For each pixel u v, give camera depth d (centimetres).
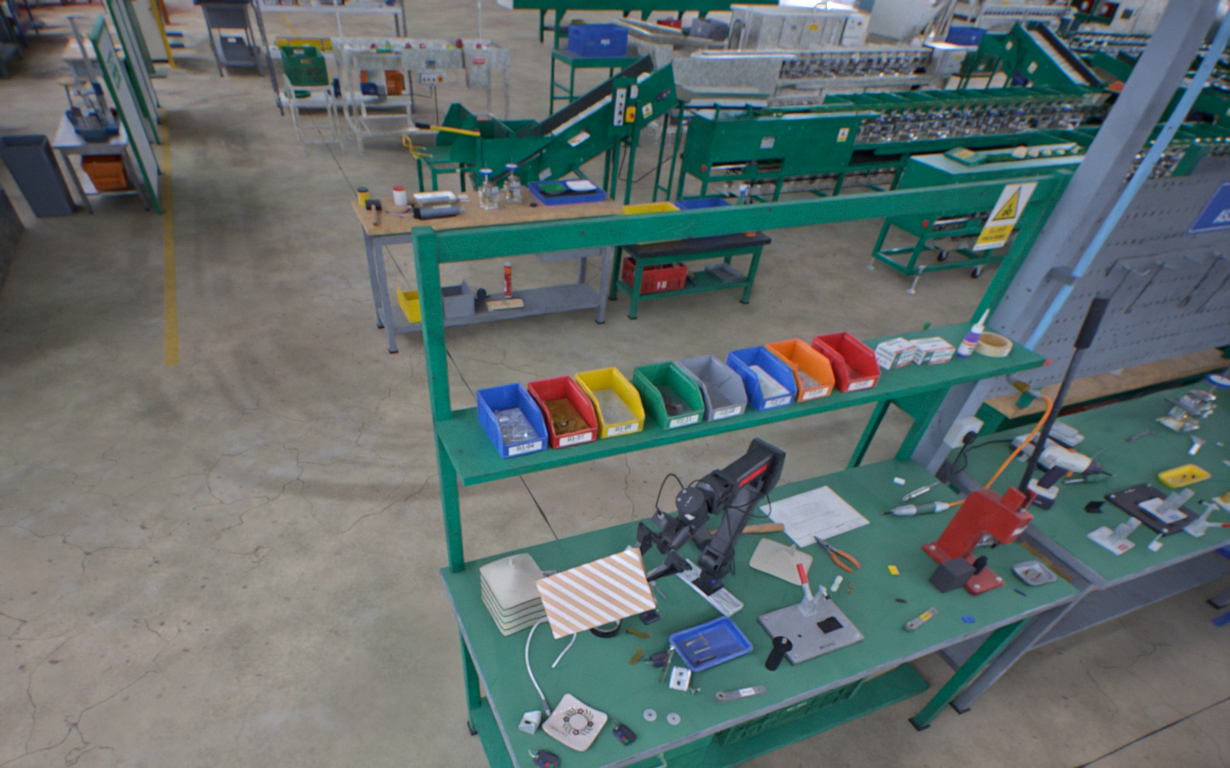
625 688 158.9
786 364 154.9
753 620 176.0
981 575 190.1
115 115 597.8
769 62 814.5
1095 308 144.4
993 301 186.4
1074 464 203.5
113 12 638.6
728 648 168.7
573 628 143.7
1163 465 237.1
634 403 145.1
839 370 160.8
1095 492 223.9
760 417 152.1
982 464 232.1
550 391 147.1
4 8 1049.4
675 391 154.8
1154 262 203.0
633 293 473.5
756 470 147.9
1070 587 191.0
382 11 800.3
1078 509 216.9
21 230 536.3
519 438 138.7
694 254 468.1
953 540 192.1
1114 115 157.1
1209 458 241.6
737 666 165.1
